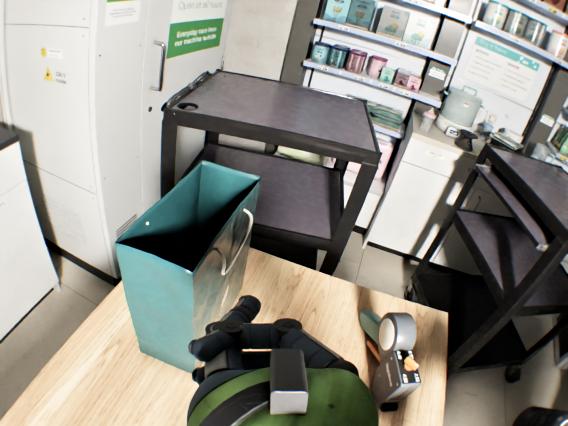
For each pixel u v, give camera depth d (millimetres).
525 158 1419
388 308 760
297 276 794
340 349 647
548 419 286
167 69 1352
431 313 766
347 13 1784
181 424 456
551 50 1505
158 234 503
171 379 521
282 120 1094
